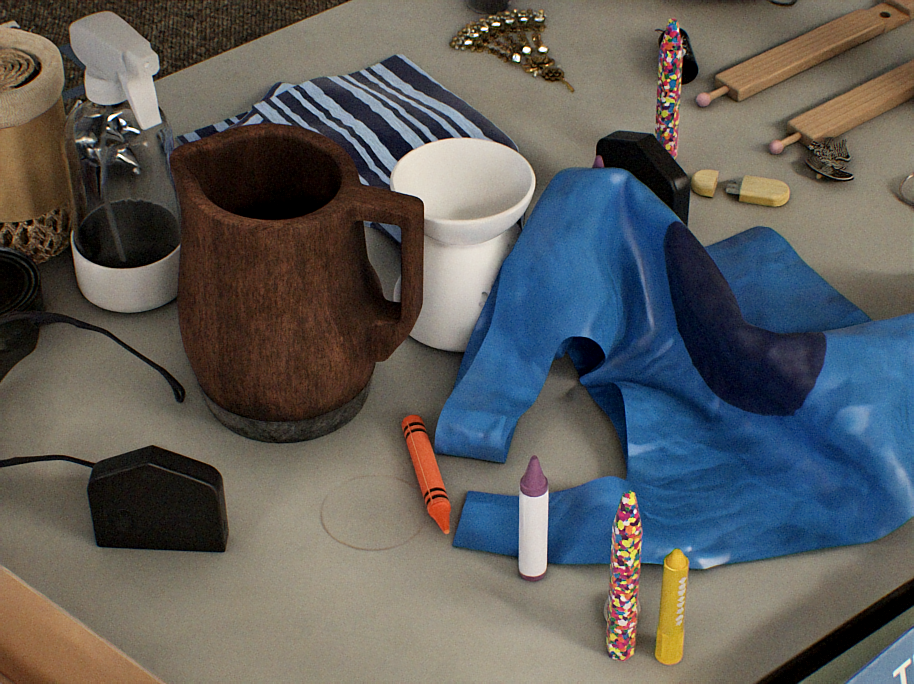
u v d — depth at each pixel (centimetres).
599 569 130.5
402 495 135.5
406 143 161.7
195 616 127.9
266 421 137.2
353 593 129.2
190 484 128.1
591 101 168.2
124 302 147.8
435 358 145.3
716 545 131.0
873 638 126.0
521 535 127.6
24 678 122.7
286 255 129.2
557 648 125.8
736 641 126.0
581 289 138.5
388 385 143.3
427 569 130.7
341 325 134.0
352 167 132.7
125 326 148.1
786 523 132.6
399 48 174.1
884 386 133.0
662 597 121.7
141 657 125.5
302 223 128.4
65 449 138.9
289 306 131.4
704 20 177.0
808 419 133.2
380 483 136.3
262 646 126.1
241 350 133.1
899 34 175.4
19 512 134.6
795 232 155.4
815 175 160.7
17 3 320.4
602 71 171.3
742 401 139.1
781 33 175.5
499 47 174.1
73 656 116.6
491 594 129.1
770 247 153.0
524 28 175.9
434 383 143.4
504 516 133.4
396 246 154.5
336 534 133.0
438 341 145.1
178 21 315.8
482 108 167.5
